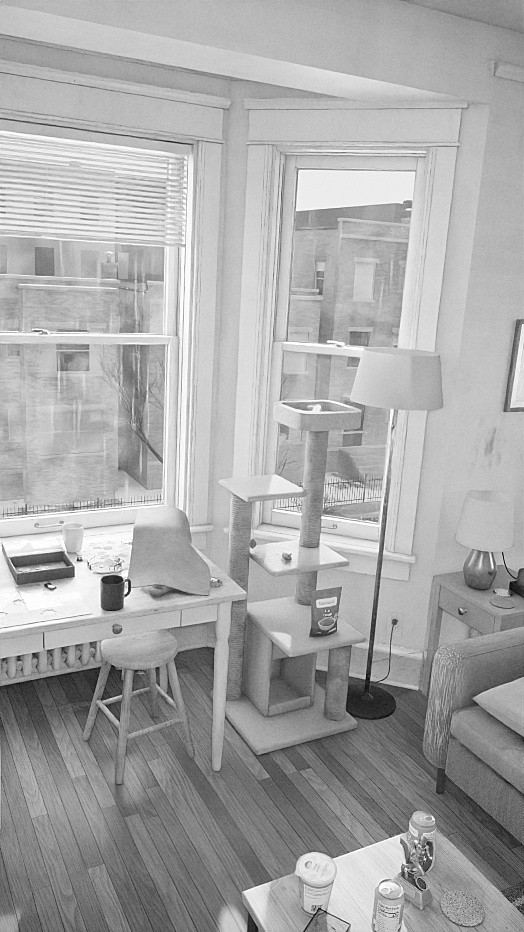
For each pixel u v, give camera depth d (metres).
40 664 3.200
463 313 3.063
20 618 2.358
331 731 3.090
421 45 2.666
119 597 2.442
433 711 2.675
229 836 2.521
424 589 3.381
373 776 2.866
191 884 2.317
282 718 3.138
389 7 2.573
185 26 2.283
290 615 3.194
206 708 3.245
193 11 2.283
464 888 1.796
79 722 3.095
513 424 3.349
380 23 2.573
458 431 3.209
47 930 2.129
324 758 2.956
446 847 1.923
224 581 2.731
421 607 3.405
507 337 3.202
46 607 2.442
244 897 1.740
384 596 3.447
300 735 3.031
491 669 2.658
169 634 2.928
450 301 3.067
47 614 2.400
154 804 2.650
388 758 2.979
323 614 2.996
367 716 3.231
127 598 2.548
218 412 3.489
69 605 2.466
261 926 1.667
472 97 2.818
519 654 2.708
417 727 3.196
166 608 2.513
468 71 2.782
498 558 3.525
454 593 3.217
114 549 2.970
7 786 2.698
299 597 3.297
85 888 2.279
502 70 2.829
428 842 1.726
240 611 3.137
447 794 2.789
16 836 2.468
